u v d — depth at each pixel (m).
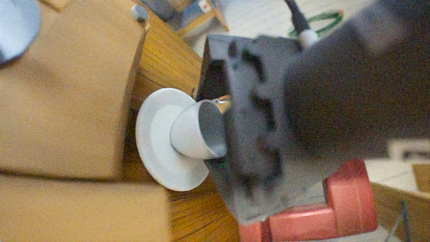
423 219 0.130
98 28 0.054
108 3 0.060
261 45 0.058
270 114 0.055
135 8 0.074
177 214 0.128
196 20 1.332
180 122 0.124
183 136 0.118
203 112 0.161
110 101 0.055
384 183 0.446
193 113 0.117
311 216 0.194
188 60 0.247
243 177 0.064
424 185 0.282
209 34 0.079
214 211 0.180
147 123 0.120
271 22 1.166
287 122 0.053
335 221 0.168
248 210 0.059
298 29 0.064
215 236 0.162
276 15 1.160
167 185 0.112
